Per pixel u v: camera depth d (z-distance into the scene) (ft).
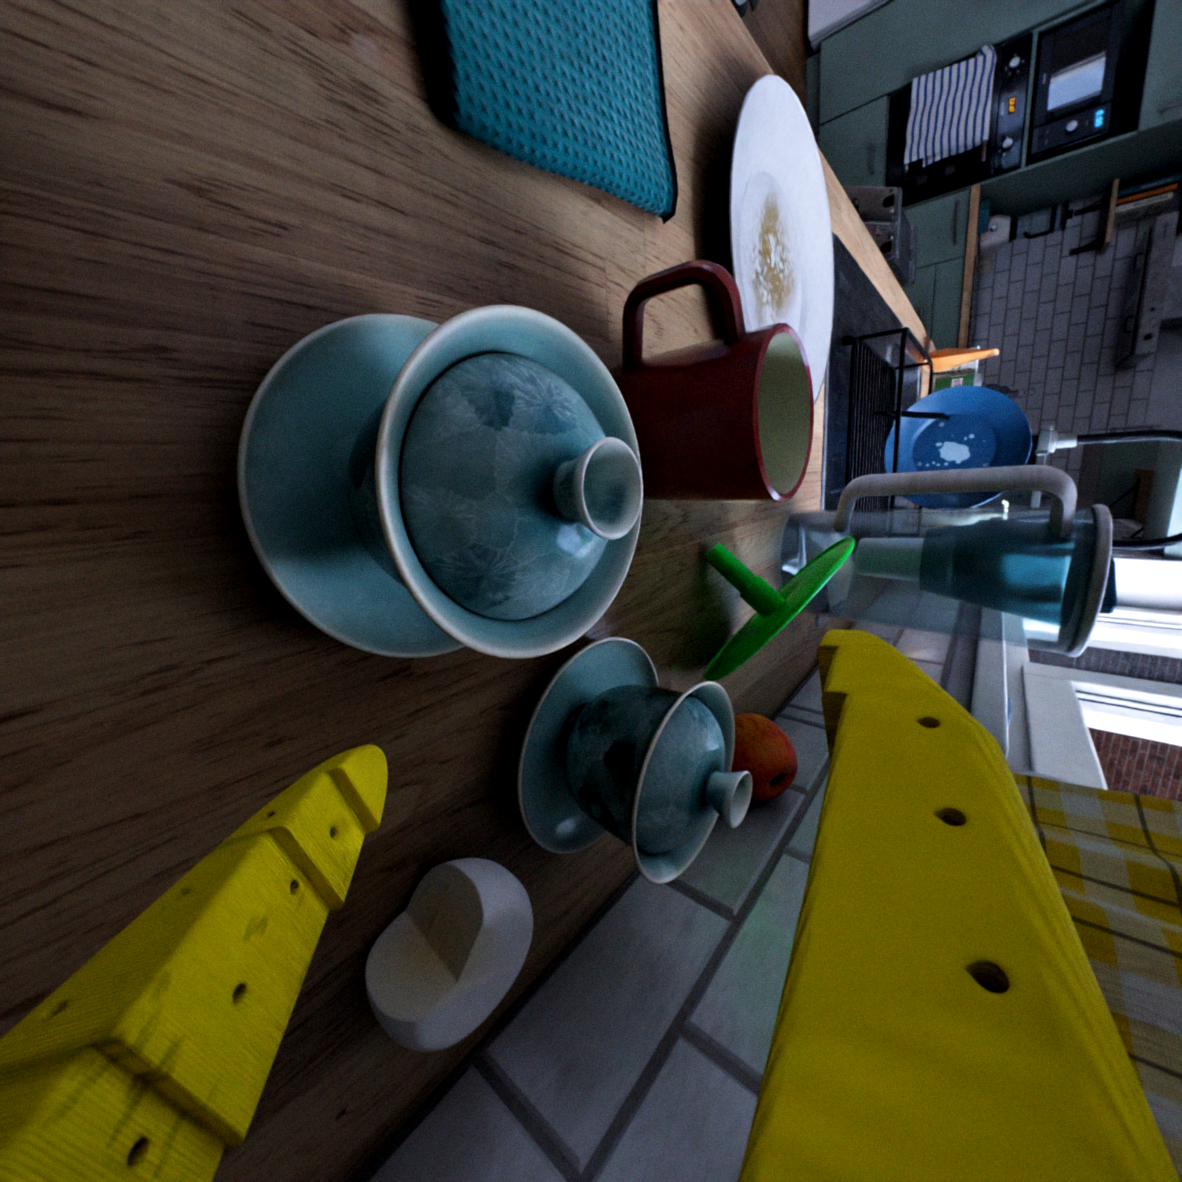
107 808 0.405
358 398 0.509
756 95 1.074
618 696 0.763
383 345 0.508
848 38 8.310
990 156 7.474
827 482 2.019
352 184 0.508
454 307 0.618
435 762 0.664
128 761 0.414
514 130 0.624
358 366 0.497
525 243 0.695
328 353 0.463
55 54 0.340
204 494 0.439
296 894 0.170
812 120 9.100
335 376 0.481
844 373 2.152
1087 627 1.156
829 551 1.233
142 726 0.419
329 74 0.479
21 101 0.331
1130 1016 0.560
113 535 0.393
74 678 0.383
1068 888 0.735
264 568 0.423
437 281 0.596
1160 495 4.075
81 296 0.365
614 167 0.768
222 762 0.469
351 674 0.562
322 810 0.190
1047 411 9.060
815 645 2.155
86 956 0.402
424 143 0.563
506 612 0.430
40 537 0.361
